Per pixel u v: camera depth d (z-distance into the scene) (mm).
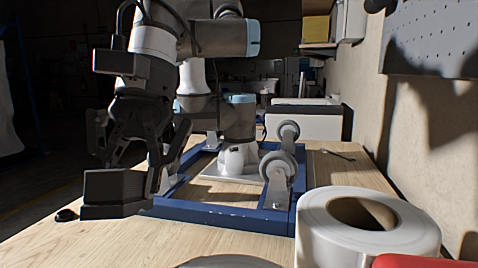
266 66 7038
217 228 466
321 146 950
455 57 385
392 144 684
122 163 3439
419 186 521
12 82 8496
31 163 3504
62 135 5066
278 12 6656
